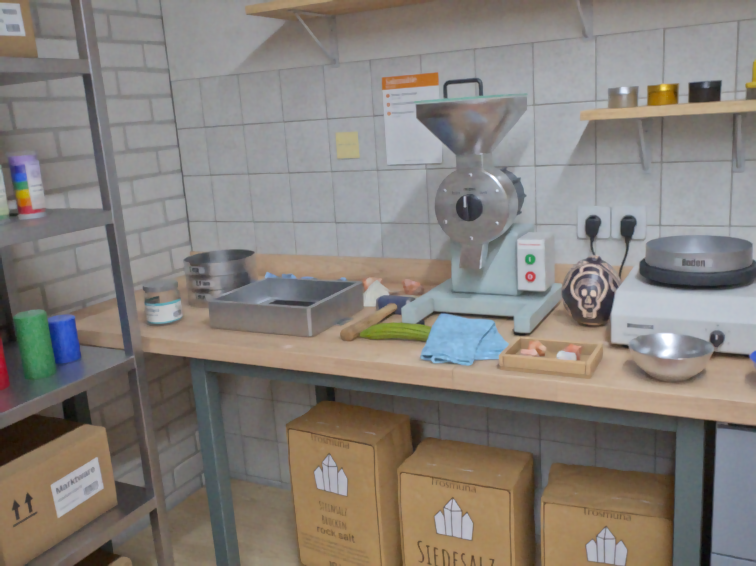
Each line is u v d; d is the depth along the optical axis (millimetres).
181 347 1736
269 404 2516
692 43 1672
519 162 1920
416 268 2113
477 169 1606
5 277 1857
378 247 2174
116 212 1637
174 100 2397
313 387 2410
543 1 1799
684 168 1741
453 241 1752
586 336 1552
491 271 1725
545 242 1637
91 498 1689
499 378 1372
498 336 1518
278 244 2340
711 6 1637
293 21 2128
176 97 2390
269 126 2251
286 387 2463
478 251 1645
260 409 2540
